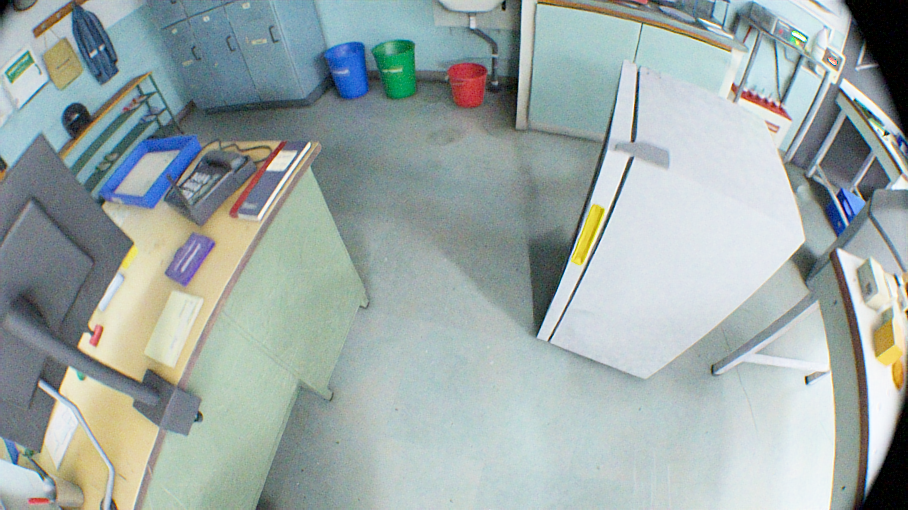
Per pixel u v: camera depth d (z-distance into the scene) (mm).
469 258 1485
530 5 1306
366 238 1597
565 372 1180
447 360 1255
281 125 2257
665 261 668
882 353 288
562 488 958
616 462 974
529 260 1452
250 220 671
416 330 1332
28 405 280
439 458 1065
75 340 405
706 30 1036
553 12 1285
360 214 1683
